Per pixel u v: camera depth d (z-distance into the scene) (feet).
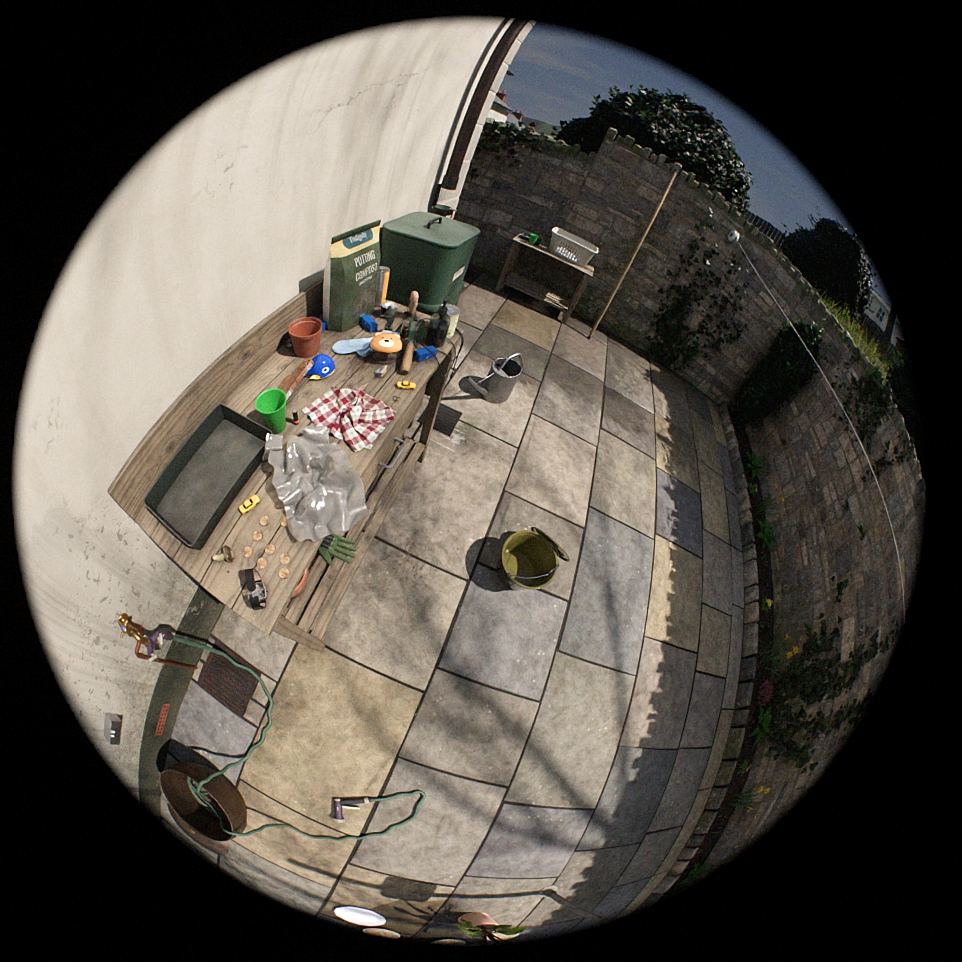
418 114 2.474
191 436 2.261
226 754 2.867
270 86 0.656
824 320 5.611
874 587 2.893
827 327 6.126
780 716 4.211
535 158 7.359
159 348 1.667
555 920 1.614
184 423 2.253
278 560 2.210
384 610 4.859
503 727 4.334
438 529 5.770
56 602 0.795
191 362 2.110
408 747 3.866
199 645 2.990
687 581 6.616
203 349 2.186
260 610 1.991
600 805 3.721
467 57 1.767
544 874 2.719
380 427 3.025
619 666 5.262
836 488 5.474
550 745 4.291
